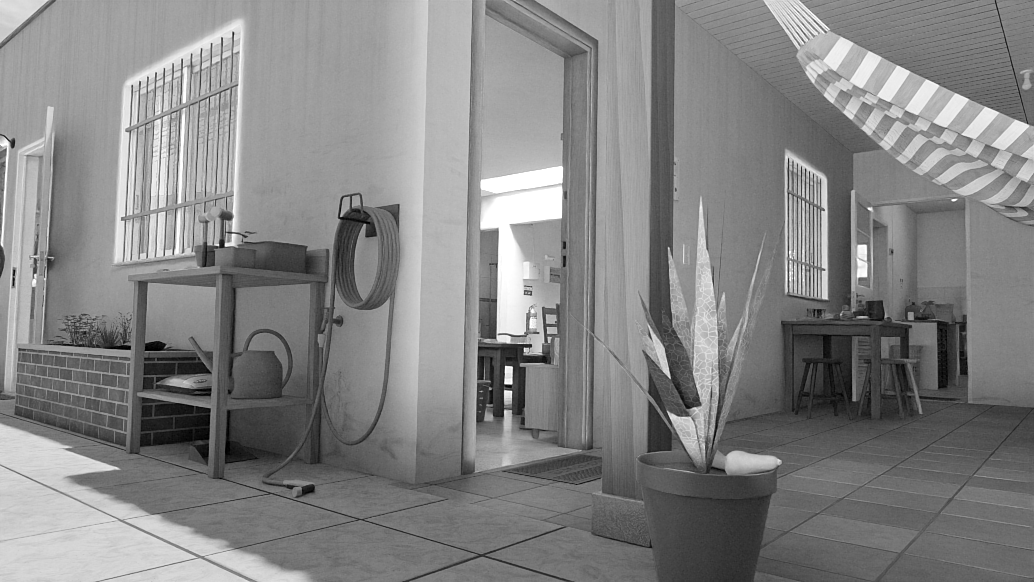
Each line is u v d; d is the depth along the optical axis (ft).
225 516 6.954
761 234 18.017
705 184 15.403
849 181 24.906
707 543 4.915
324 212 10.156
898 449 12.340
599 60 12.103
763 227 18.139
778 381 18.796
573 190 11.852
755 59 17.109
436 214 8.978
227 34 12.476
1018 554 6.226
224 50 12.947
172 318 13.135
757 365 17.623
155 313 13.622
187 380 10.137
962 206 32.771
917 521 7.315
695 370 5.316
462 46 9.423
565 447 11.634
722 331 5.553
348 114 9.910
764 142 18.315
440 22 9.100
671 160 6.781
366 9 9.772
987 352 22.447
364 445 9.278
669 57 6.790
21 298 19.984
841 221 23.984
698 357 5.307
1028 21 14.824
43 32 19.151
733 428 14.835
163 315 13.390
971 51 16.397
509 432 13.461
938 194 23.573
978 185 7.567
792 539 6.553
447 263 9.116
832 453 11.741
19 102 20.246
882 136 7.316
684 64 14.700
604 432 6.609
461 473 9.226
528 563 5.697
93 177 16.146
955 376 33.323
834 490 8.768
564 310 11.837
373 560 5.684
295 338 10.461
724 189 16.214
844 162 24.432
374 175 9.454
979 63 17.082
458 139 9.328
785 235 19.462
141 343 10.480
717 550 4.907
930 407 20.881
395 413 8.913
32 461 9.586
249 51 11.817
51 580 5.091
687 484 4.896
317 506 7.452
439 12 9.090
